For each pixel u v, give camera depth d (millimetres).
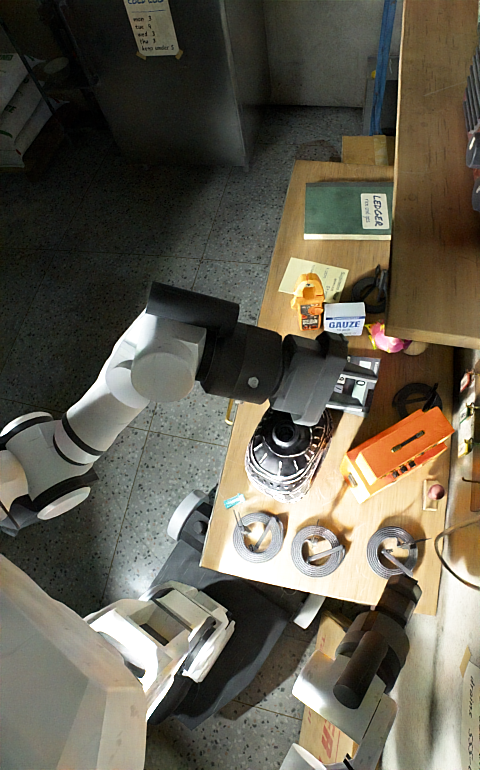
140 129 2037
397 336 343
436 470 796
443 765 542
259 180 2246
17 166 2483
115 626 670
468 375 678
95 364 1925
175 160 2195
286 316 982
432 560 732
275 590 1253
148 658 645
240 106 1852
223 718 1290
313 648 1344
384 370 894
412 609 567
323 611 1389
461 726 507
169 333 422
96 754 230
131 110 1936
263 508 818
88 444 503
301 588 748
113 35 1595
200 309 422
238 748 1248
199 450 1691
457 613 604
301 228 1080
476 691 485
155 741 1287
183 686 1081
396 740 768
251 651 1225
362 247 1030
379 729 419
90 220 2321
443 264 348
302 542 773
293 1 1937
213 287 1998
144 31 1558
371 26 1964
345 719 436
